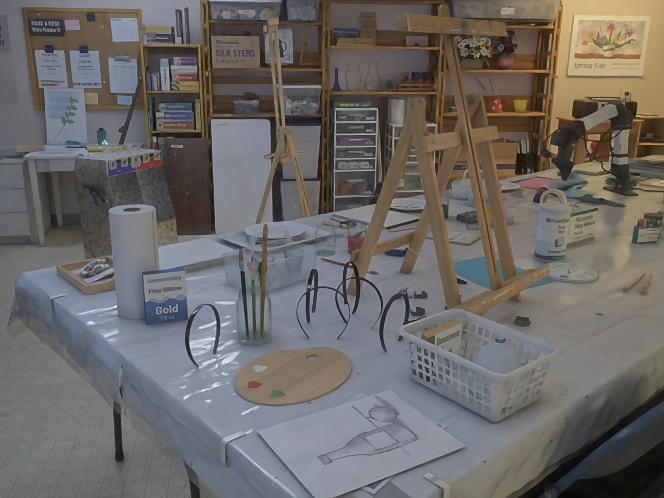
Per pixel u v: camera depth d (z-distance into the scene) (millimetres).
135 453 2333
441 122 5294
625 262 2186
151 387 1369
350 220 2701
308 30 5219
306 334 1577
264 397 1295
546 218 2141
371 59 5359
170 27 4795
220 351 1505
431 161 1576
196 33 5101
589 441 1350
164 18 5035
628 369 1446
